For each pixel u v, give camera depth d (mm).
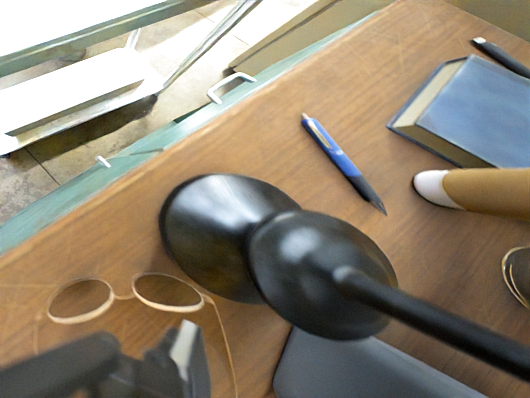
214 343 132
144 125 1016
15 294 139
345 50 211
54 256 146
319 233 92
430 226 157
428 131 165
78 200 199
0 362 127
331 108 189
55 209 233
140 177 166
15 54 263
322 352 115
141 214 156
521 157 158
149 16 314
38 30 268
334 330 83
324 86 196
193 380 55
